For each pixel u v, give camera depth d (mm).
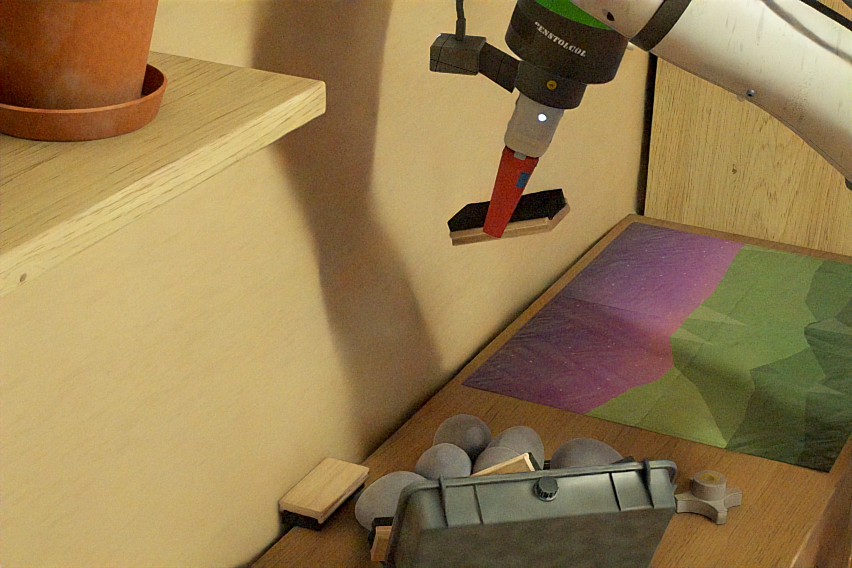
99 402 1493
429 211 2027
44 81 1071
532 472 1630
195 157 1075
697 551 1809
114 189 1015
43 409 1422
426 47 1934
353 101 1803
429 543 1613
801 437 2030
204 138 1097
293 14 1658
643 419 2056
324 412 1884
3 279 929
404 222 1972
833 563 2093
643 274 2430
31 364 1395
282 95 1176
